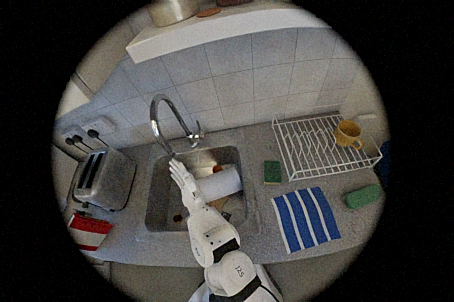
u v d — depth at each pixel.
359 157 0.568
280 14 0.225
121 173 0.654
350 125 0.565
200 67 0.500
